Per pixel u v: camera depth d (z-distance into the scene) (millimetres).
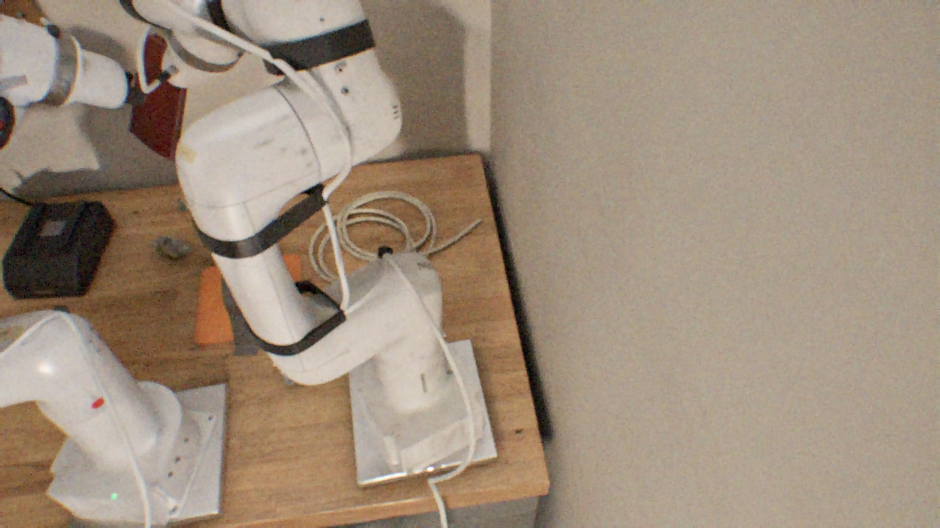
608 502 581
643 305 425
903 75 181
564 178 611
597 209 509
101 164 1091
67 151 1062
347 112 467
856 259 209
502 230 1131
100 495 680
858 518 223
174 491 726
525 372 872
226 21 506
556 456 833
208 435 796
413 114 1099
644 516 476
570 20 526
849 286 214
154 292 971
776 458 275
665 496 424
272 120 447
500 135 1019
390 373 687
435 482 777
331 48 447
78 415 619
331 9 444
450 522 922
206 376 876
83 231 975
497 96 1003
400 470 765
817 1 214
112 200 1100
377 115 481
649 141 381
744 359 293
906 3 177
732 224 290
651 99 370
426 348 659
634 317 446
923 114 175
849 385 220
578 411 666
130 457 576
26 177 1091
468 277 979
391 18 960
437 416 732
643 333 431
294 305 522
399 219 1051
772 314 265
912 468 195
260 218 462
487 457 778
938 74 169
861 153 201
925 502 191
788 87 236
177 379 874
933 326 180
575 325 635
